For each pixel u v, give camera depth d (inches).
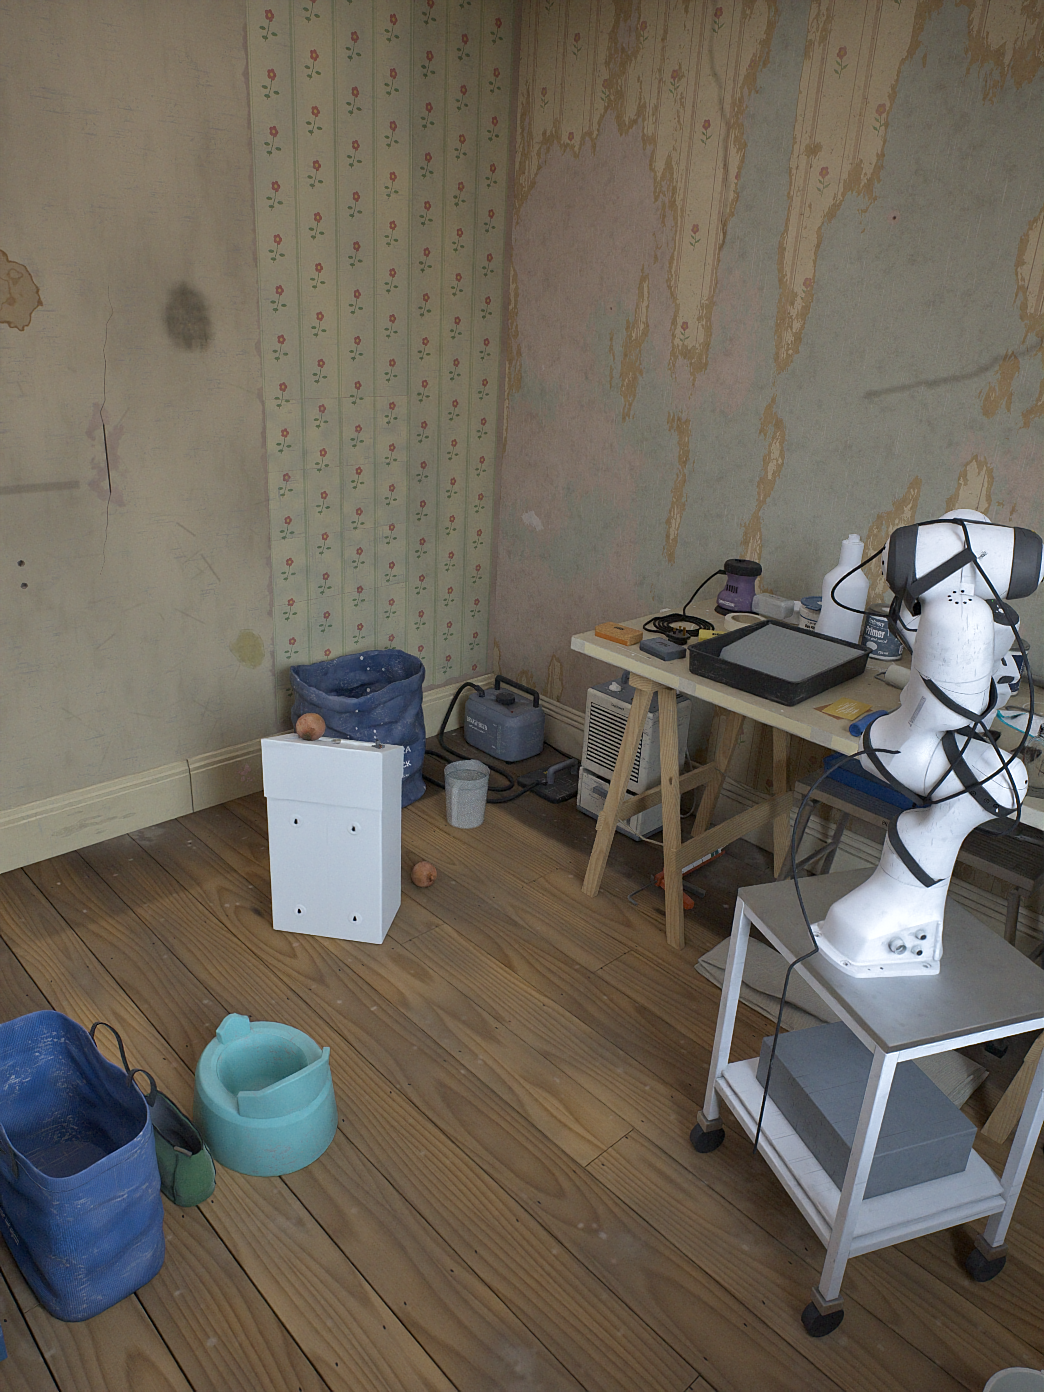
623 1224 73.50
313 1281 67.97
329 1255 69.85
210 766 125.91
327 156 112.48
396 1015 93.17
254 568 122.41
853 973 62.52
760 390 111.84
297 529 124.85
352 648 136.76
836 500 108.14
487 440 141.95
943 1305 68.89
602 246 123.27
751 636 99.09
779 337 108.69
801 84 100.66
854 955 63.12
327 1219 72.52
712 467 118.82
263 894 110.52
